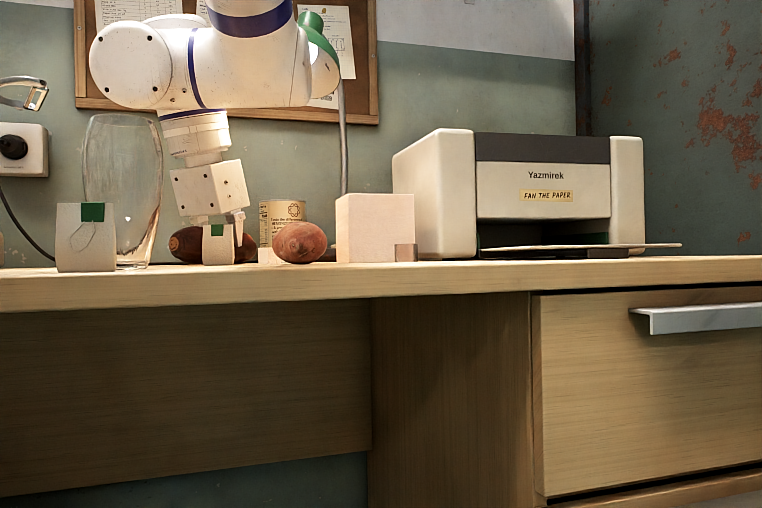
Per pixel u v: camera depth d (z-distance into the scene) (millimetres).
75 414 969
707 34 1028
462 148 824
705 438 649
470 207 827
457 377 764
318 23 947
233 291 478
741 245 972
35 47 1010
